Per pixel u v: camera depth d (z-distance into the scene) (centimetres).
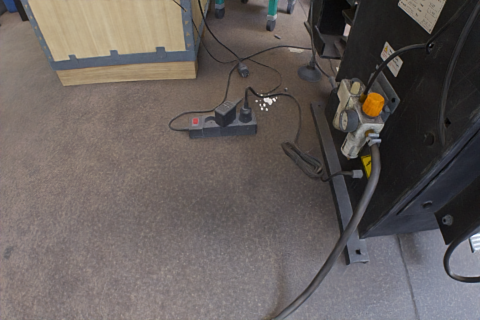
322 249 59.4
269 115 86.8
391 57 38.1
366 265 56.7
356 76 59.9
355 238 58.4
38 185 66.8
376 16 47.8
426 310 49.0
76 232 59.1
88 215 62.3
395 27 41.7
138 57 88.5
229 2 151.2
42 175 69.1
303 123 85.1
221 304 51.3
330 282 54.4
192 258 57.4
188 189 68.7
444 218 42.7
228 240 60.5
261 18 136.1
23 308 45.8
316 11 81.7
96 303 49.1
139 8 74.0
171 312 49.6
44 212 61.7
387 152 47.4
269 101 91.0
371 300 51.5
